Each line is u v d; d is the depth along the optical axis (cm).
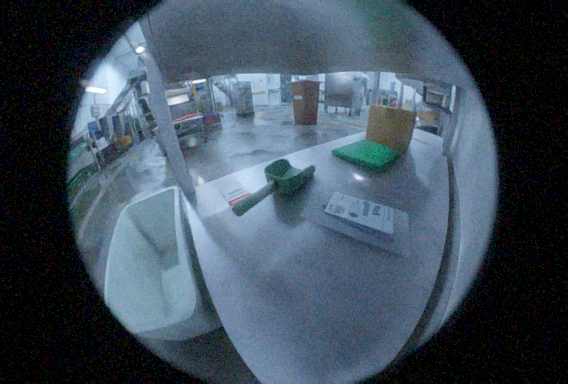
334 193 34.0
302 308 16.7
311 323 14.7
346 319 14.4
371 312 14.4
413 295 14.3
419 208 30.5
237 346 11.8
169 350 16.0
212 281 20.2
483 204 12.4
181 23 6.9
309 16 9.4
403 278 17.4
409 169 48.8
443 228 23.2
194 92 216.5
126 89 286.6
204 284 29.8
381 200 35.1
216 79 532.9
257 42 16.2
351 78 286.8
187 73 25.2
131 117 465.6
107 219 57.1
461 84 12.8
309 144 145.3
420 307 12.0
